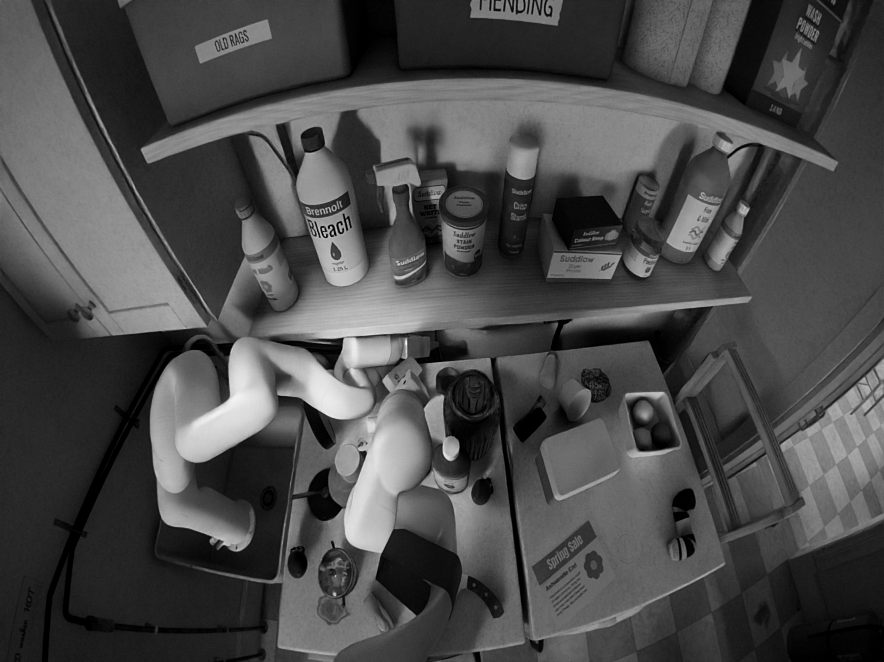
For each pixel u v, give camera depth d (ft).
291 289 1.961
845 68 1.057
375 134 1.970
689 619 4.019
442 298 2.044
